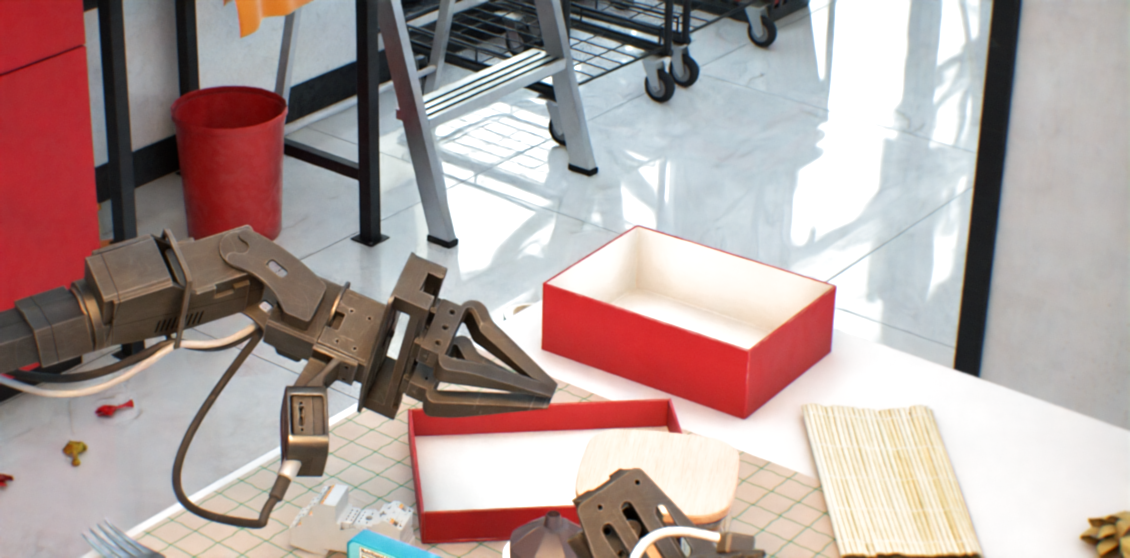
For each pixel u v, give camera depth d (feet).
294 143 14.367
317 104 16.076
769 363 6.580
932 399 6.656
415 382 4.729
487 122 15.912
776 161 15.297
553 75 14.973
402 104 13.915
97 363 12.743
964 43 17.359
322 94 16.087
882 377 6.778
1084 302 10.631
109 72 12.028
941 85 16.563
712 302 7.131
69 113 11.798
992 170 10.676
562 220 14.450
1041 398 10.974
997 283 10.920
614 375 6.796
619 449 5.127
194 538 5.986
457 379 4.618
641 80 16.635
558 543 4.711
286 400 4.532
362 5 13.478
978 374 11.163
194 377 12.598
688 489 4.971
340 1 15.961
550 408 6.432
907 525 5.976
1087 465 6.310
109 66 12.011
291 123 15.900
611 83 16.581
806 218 14.475
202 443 11.951
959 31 17.600
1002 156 10.633
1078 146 10.370
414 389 4.746
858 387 6.724
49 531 11.176
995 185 10.694
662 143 15.574
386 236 14.208
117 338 4.632
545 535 4.722
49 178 11.821
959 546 5.866
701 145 15.543
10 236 11.724
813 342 6.793
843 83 16.591
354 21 16.141
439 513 5.918
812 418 6.481
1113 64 10.108
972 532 5.950
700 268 7.112
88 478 11.630
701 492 4.960
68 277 12.138
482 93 14.292
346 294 4.701
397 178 15.044
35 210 11.809
